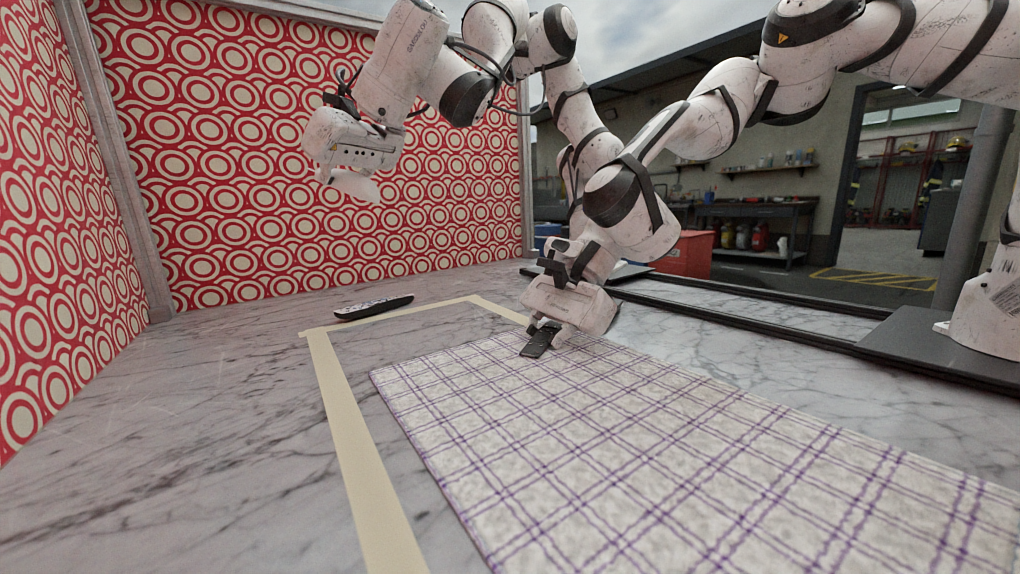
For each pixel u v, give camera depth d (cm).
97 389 56.7
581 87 94.0
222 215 99.5
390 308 90.2
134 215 87.9
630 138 676.4
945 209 472.1
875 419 39.6
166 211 93.2
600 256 62.2
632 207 52.3
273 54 99.2
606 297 57.1
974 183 140.3
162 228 93.3
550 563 25.7
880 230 766.1
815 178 464.0
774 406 42.3
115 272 76.8
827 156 450.5
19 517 32.8
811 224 470.5
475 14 71.1
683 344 61.3
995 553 24.7
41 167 58.5
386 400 48.2
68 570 27.5
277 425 44.6
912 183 766.4
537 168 912.4
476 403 46.4
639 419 41.3
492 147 141.3
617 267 109.5
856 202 843.7
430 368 56.8
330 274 117.5
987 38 44.0
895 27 50.7
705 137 58.6
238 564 27.3
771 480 31.8
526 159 146.4
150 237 89.9
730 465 33.8
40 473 38.4
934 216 480.9
